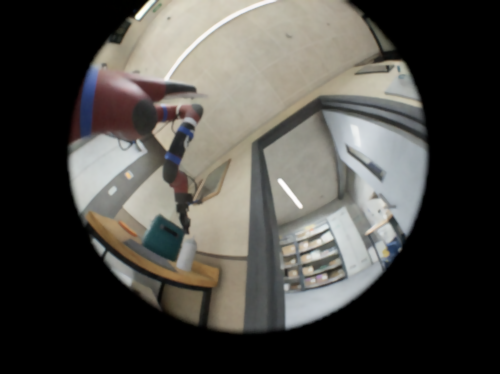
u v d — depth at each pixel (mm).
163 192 1341
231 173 954
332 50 772
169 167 336
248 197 531
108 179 472
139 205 817
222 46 969
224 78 1241
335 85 800
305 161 1740
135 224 587
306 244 1747
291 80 1206
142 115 128
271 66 1128
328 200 2409
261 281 134
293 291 687
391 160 209
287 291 753
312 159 1714
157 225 302
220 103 1426
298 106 1131
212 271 202
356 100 388
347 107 518
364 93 342
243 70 1180
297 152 1659
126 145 1029
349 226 1219
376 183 436
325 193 2219
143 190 1009
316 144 1567
